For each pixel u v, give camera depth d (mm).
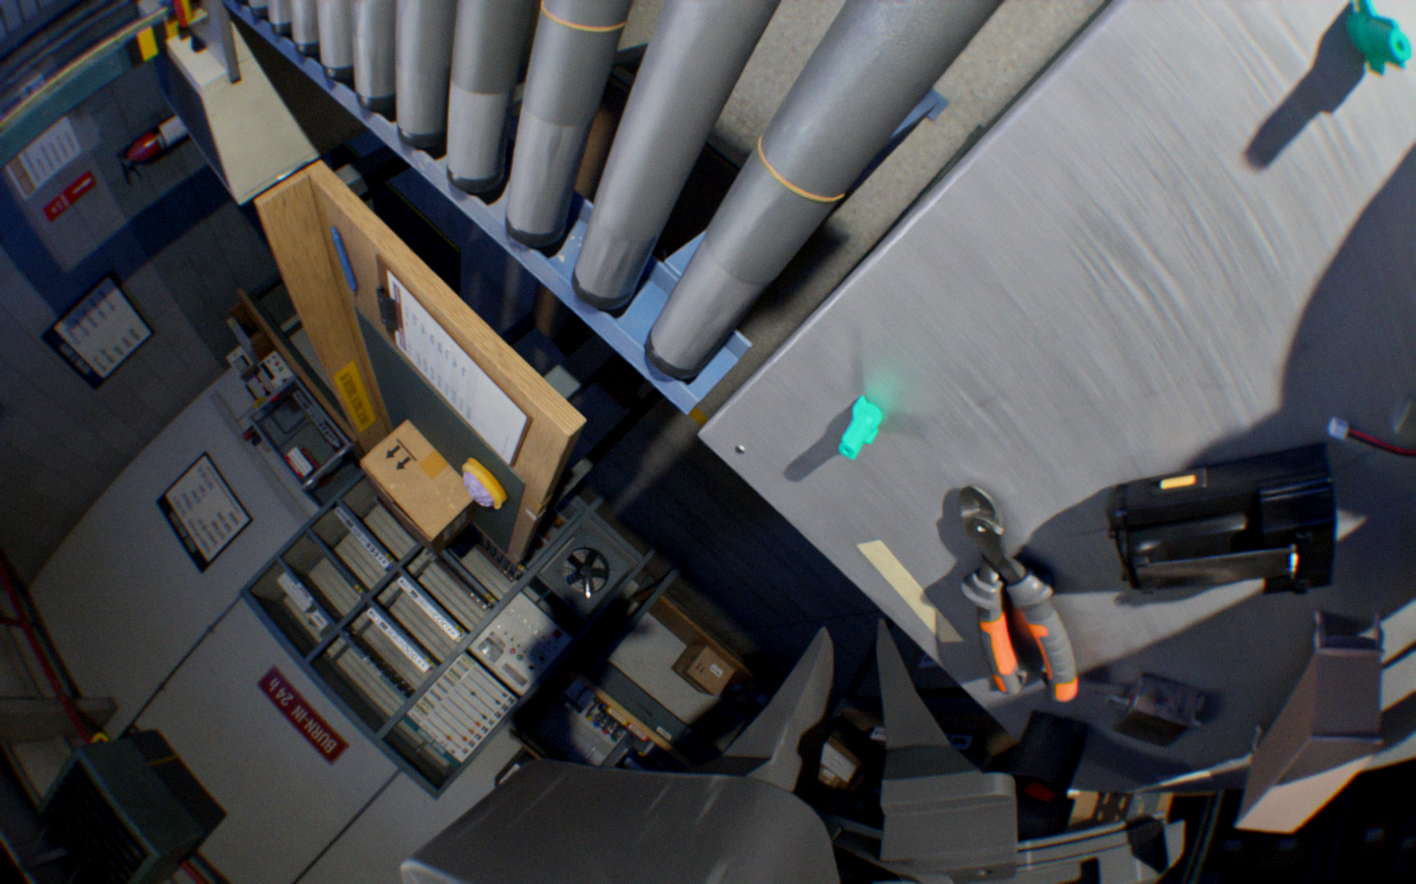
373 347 957
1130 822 74
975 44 694
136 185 1583
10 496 1594
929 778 93
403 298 668
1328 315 92
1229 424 148
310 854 2279
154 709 2195
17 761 1003
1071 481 226
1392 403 77
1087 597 261
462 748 2428
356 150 2300
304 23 359
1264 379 127
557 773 62
